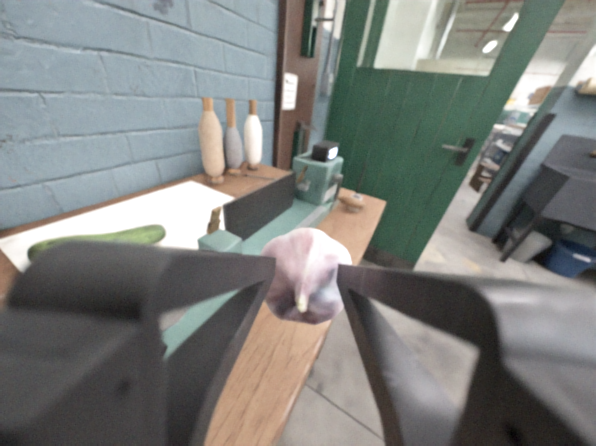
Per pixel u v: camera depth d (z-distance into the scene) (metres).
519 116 7.966
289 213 0.481
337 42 1.209
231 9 0.602
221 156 0.605
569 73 1.714
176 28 0.502
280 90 0.869
